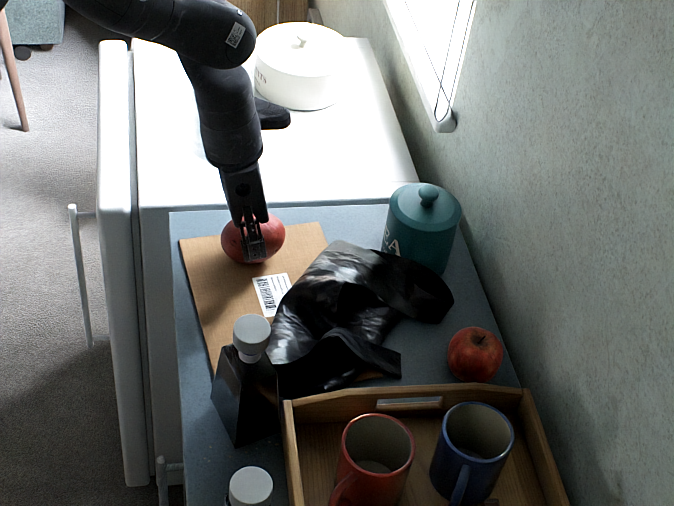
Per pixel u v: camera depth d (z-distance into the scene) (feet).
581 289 3.456
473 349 3.751
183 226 4.398
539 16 3.706
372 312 4.077
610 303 3.240
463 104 4.650
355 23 6.941
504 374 3.963
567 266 3.564
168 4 3.034
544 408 3.844
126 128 5.026
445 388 3.615
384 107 5.390
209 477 3.450
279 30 5.379
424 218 4.086
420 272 4.177
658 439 2.969
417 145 5.486
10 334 7.367
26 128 9.157
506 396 3.697
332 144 5.085
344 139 5.129
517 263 4.056
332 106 5.341
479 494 3.394
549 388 3.785
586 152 3.363
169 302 5.091
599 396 3.355
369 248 4.430
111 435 6.804
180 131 5.020
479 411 3.432
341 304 4.103
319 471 3.487
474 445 3.572
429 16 5.481
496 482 3.435
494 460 3.237
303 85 5.148
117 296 4.985
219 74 3.494
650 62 2.907
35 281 7.795
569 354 3.584
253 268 4.232
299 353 3.793
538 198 3.801
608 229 3.228
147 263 4.847
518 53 3.933
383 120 5.297
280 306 4.014
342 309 4.082
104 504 6.403
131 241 4.738
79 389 7.063
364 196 4.801
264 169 4.868
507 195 4.132
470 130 4.567
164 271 4.912
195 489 3.408
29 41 9.880
